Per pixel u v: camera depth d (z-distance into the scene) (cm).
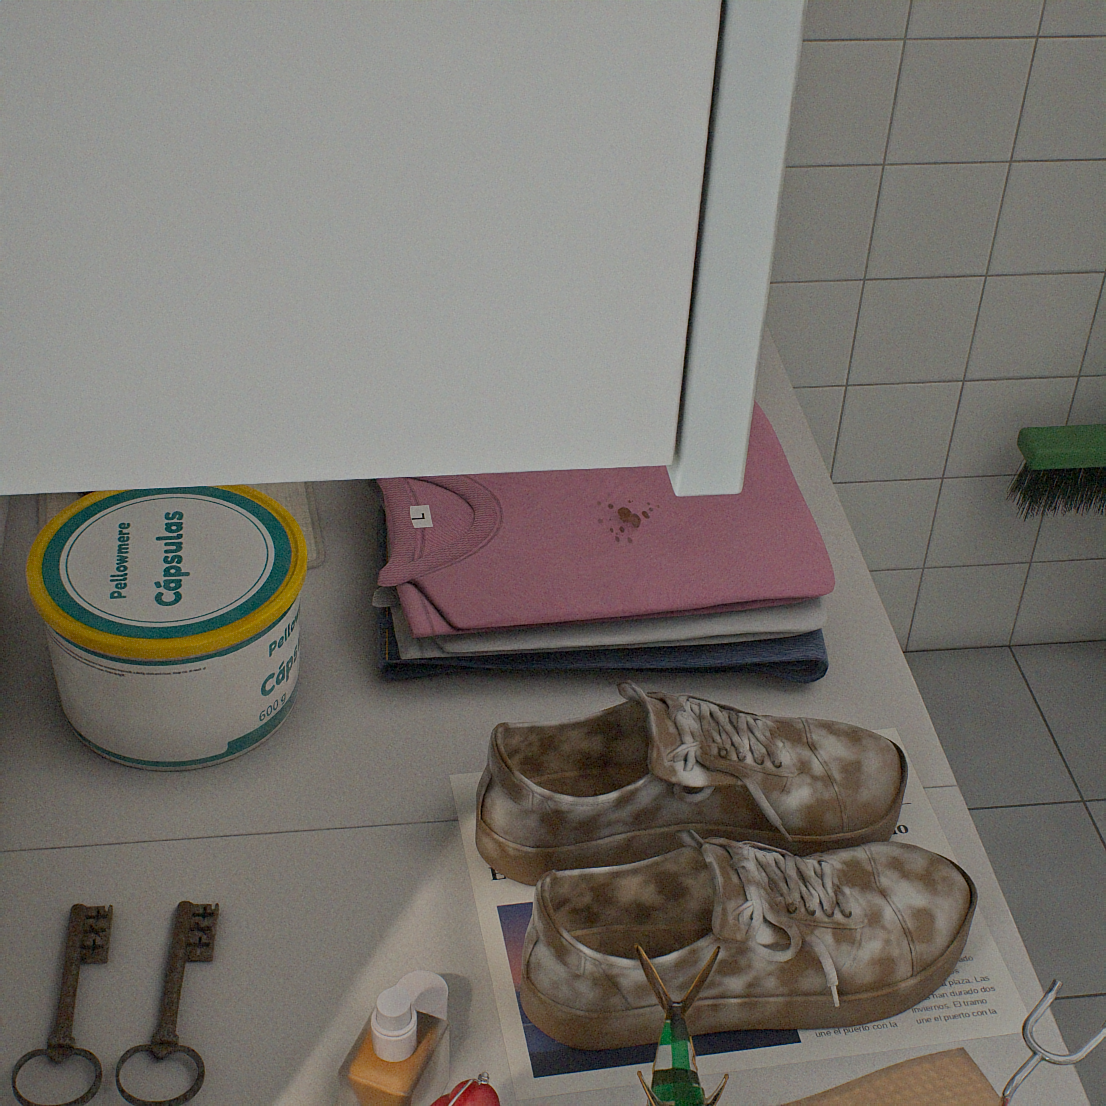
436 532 128.3
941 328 233.1
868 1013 104.7
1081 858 238.1
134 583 114.9
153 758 117.1
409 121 41.3
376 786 117.9
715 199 43.7
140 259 42.5
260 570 116.4
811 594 123.5
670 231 43.9
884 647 130.1
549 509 130.4
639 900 105.6
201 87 40.1
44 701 122.3
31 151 40.5
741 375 46.9
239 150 41.1
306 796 116.9
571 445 47.3
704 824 112.7
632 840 112.0
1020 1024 106.0
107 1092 99.9
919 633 265.0
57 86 39.7
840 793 112.5
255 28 39.5
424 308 44.2
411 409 46.0
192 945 107.1
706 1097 101.3
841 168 217.3
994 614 264.6
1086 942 227.7
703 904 106.5
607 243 43.8
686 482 48.7
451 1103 89.4
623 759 116.2
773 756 112.1
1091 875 236.0
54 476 45.8
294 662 120.4
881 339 232.9
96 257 42.3
